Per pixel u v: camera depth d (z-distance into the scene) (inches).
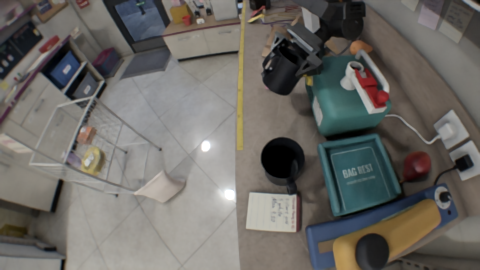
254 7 35.08
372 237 6.22
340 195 11.73
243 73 23.08
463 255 9.29
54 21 45.23
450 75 13.63
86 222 32.56
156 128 57.18
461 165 10.97
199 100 65.30
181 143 53.59
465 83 11.90
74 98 52.92
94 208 36.19
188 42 72.41
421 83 17.24
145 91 69.47
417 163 12.20
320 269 8.62
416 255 15.44
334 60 16.77
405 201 10.87
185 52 76.40
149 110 62.52
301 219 12.24
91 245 28.41
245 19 33.58
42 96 34.90
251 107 19.47
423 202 8.99
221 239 36.04
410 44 18.35
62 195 35.92
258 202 12.90
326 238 9.89
